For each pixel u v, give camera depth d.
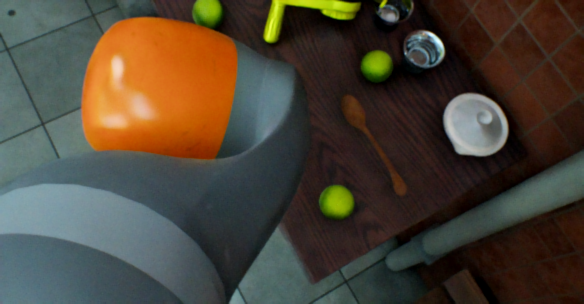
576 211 0.914
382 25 0.991
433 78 0.982
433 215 1.400
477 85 0.989
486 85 0.974
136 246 0.218
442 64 0.995
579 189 0.780
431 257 1.362
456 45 0.998
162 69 0.345
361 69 0.942
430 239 1.308
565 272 1.016
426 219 1.447
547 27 0.791
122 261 0.209
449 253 1.417
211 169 0.284
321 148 0.911
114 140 0.347
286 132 0.347
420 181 0.913
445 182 0.918
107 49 0.350
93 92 0.345
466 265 1.362
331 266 0.848
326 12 0.941
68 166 0.246
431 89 0.974
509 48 0.880
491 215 1.014
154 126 0.342
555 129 0.871
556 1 0.756
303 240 0.856
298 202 0.876
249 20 0.976
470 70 0.995
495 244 1.193
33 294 0.187
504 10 0.852
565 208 0.935
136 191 0.240
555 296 1.080
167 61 0.348
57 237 0.207
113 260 0.207
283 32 0.977
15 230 0.209
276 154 0.330
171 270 0.224
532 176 0.975
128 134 0.343
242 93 0.368
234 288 0.292
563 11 0.753
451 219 1.322
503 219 0.987
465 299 1.251
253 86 0.373
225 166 0.292
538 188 0.860
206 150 0.359
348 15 0.939
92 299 0.192
